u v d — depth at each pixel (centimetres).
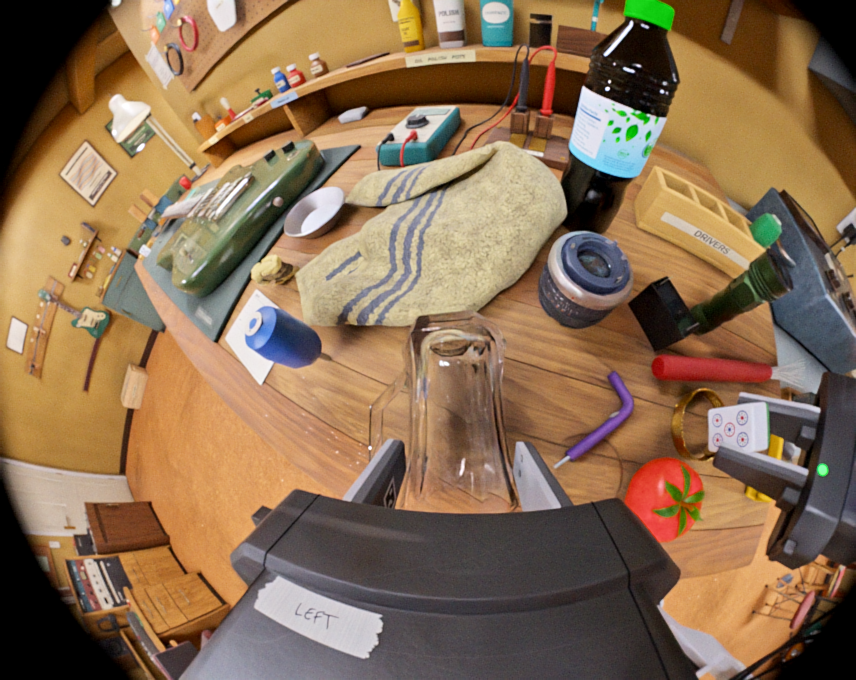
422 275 18.7
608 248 13.4
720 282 16.6
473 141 28.4
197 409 113.4
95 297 68.3
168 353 139.4
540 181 15.2
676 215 16.1
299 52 27.1
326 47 26.9
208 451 100.9
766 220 9.9
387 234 18.5
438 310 16.9
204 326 21.1
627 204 21.6
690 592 40.8
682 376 12.5
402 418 15.9
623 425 13.8
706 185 23.1
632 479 11.3
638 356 15.4
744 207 25.8
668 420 13.2
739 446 6.5
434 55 21.6
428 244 17.9
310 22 19.7
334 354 18.3
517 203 15.8
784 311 14.3
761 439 5.5
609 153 11.4
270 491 91.0
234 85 32.4
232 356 19.7
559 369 15.9
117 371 101.4
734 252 14.2
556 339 16.8
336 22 21.0
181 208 30.8
